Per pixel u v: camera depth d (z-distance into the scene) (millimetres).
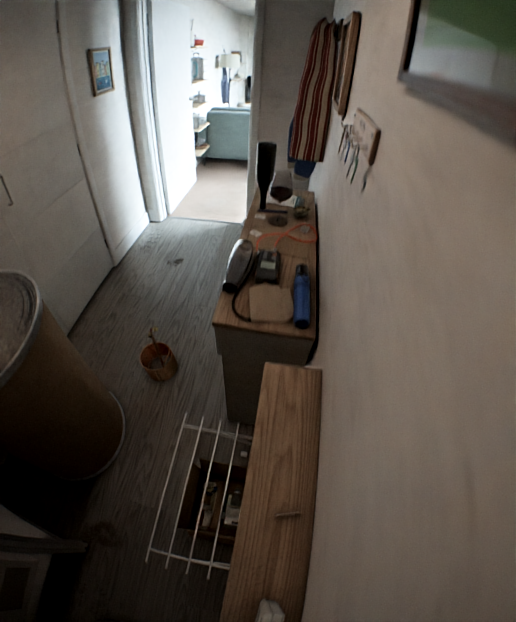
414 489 197
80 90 1317
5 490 999
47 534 765
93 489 1120
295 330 821
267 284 905
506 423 122
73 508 1034
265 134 1986
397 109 349
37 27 787
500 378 136
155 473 1221
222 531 1057
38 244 1350
